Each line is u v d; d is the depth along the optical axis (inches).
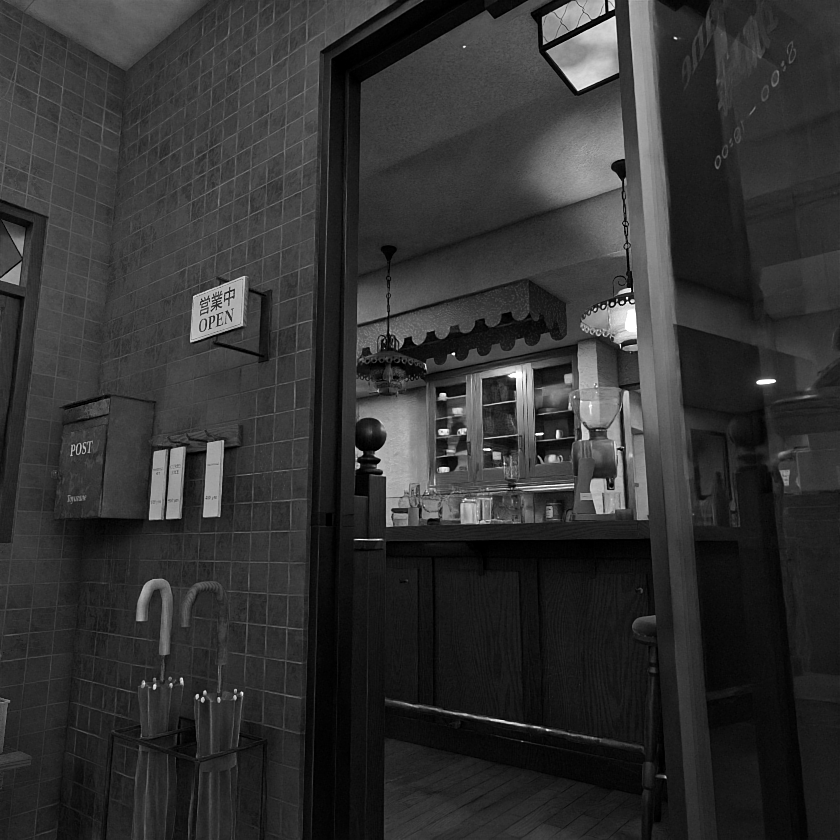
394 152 102.75
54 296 88.14
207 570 69.91
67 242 90.37
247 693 63.25
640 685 101.22
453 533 116.42
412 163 116.07
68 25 91.67
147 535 78.05
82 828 77.50
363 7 67.54
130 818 71.94
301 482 62.88
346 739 60.92
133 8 88.81
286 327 67.68
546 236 132.45
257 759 61.09
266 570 64.14
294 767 58.07
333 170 68.76
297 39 73.91
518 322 154.65
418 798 97.90
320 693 59.10
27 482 82.84
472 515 124.04
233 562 67.43
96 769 77.49
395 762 114.24
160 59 93.98
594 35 73.15
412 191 125.24
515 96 90.03
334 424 64.49
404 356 137.61
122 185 95.60
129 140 96.33
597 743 98.65
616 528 98.54
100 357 92.02
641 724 100.30
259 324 70.57
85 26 91.85
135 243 90.55
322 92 70.61
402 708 121.55
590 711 105.37
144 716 62.50
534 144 110.69
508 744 113.00
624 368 181.89
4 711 67.72
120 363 88.22
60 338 88.12
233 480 69.41
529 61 83.53
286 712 59.66
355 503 79.22
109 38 94.04
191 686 68.72
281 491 64.47
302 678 59.18
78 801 78.88
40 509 83.67
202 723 56.82
